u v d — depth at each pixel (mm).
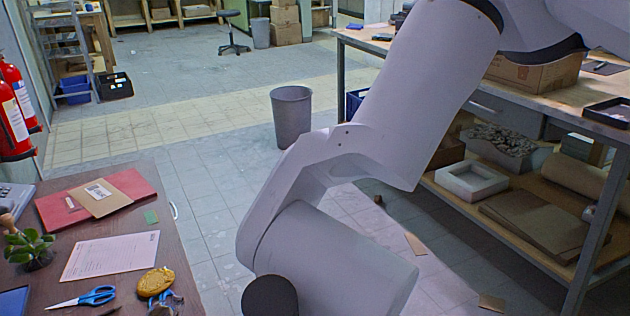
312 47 6062
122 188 1320
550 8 277
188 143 3365
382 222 2360
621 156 1311
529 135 1574
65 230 1159
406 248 2160
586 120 1351
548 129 1531
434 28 292
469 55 290
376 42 2383
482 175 2201
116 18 7656
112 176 1390
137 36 7218
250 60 5550
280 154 3138
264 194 297
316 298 270
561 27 302
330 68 5087
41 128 2401
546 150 2280
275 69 5135
